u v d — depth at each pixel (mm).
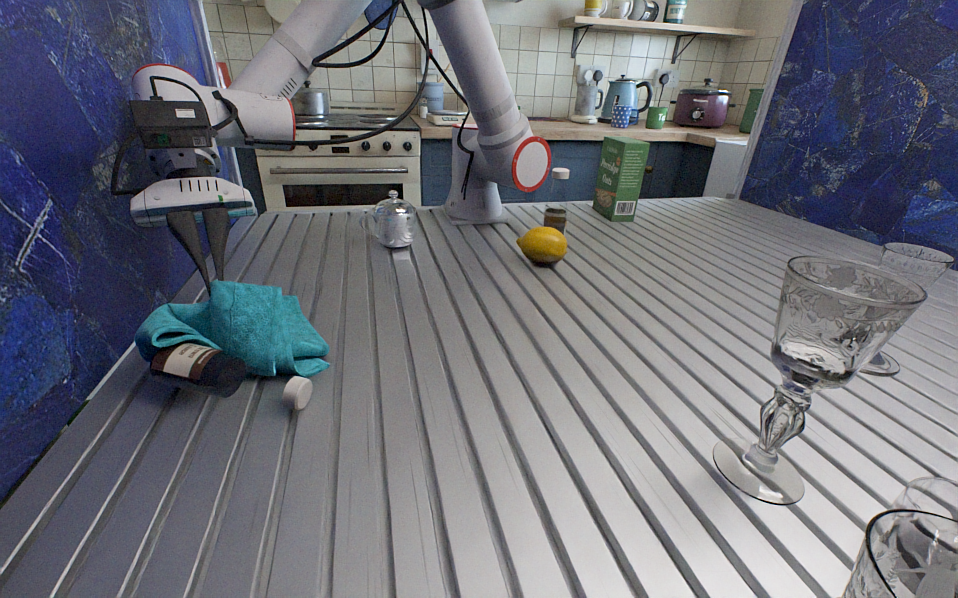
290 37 672
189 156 496
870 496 374
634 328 618
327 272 751
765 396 491
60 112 443
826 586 304
